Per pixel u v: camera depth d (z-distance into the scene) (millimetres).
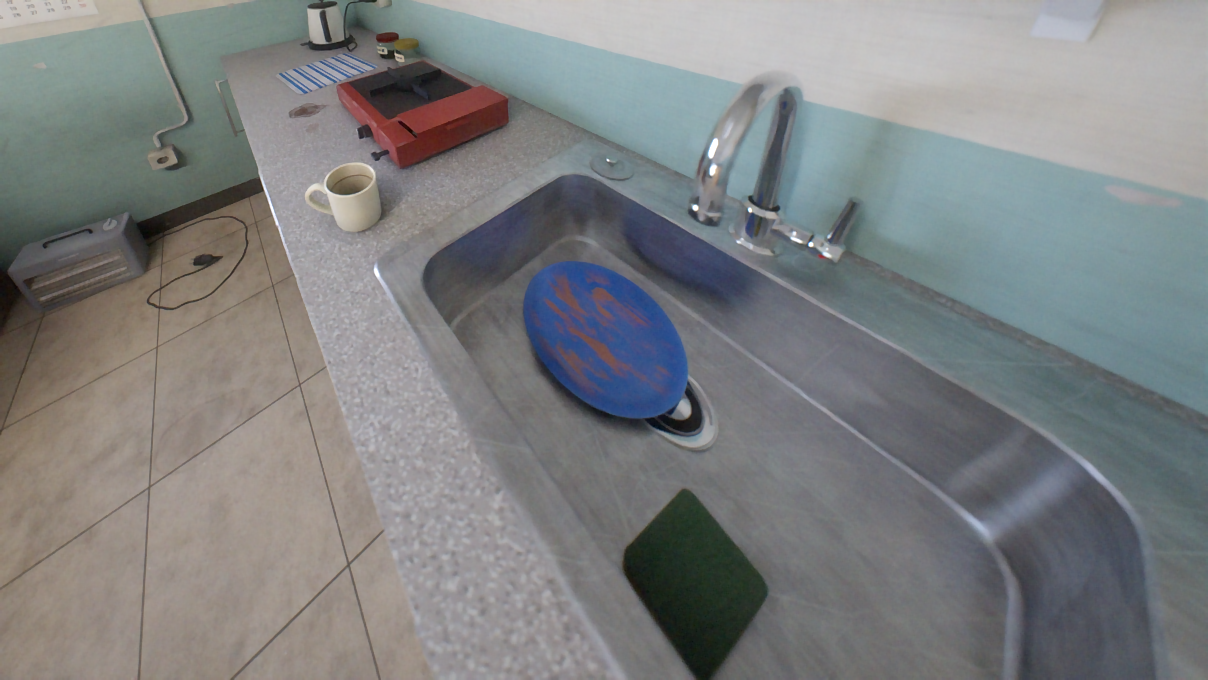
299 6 1582
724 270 481
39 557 718
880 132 411
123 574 690
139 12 1291
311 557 691
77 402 959
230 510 756
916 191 401
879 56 395
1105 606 248
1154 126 286
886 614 299
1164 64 276
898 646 286
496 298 572
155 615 645
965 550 325
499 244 579
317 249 532
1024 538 309
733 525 348
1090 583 263
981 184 363
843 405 406
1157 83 281
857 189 441
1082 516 281
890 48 387
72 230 1267
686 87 571
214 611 644
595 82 711
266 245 1393
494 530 276
